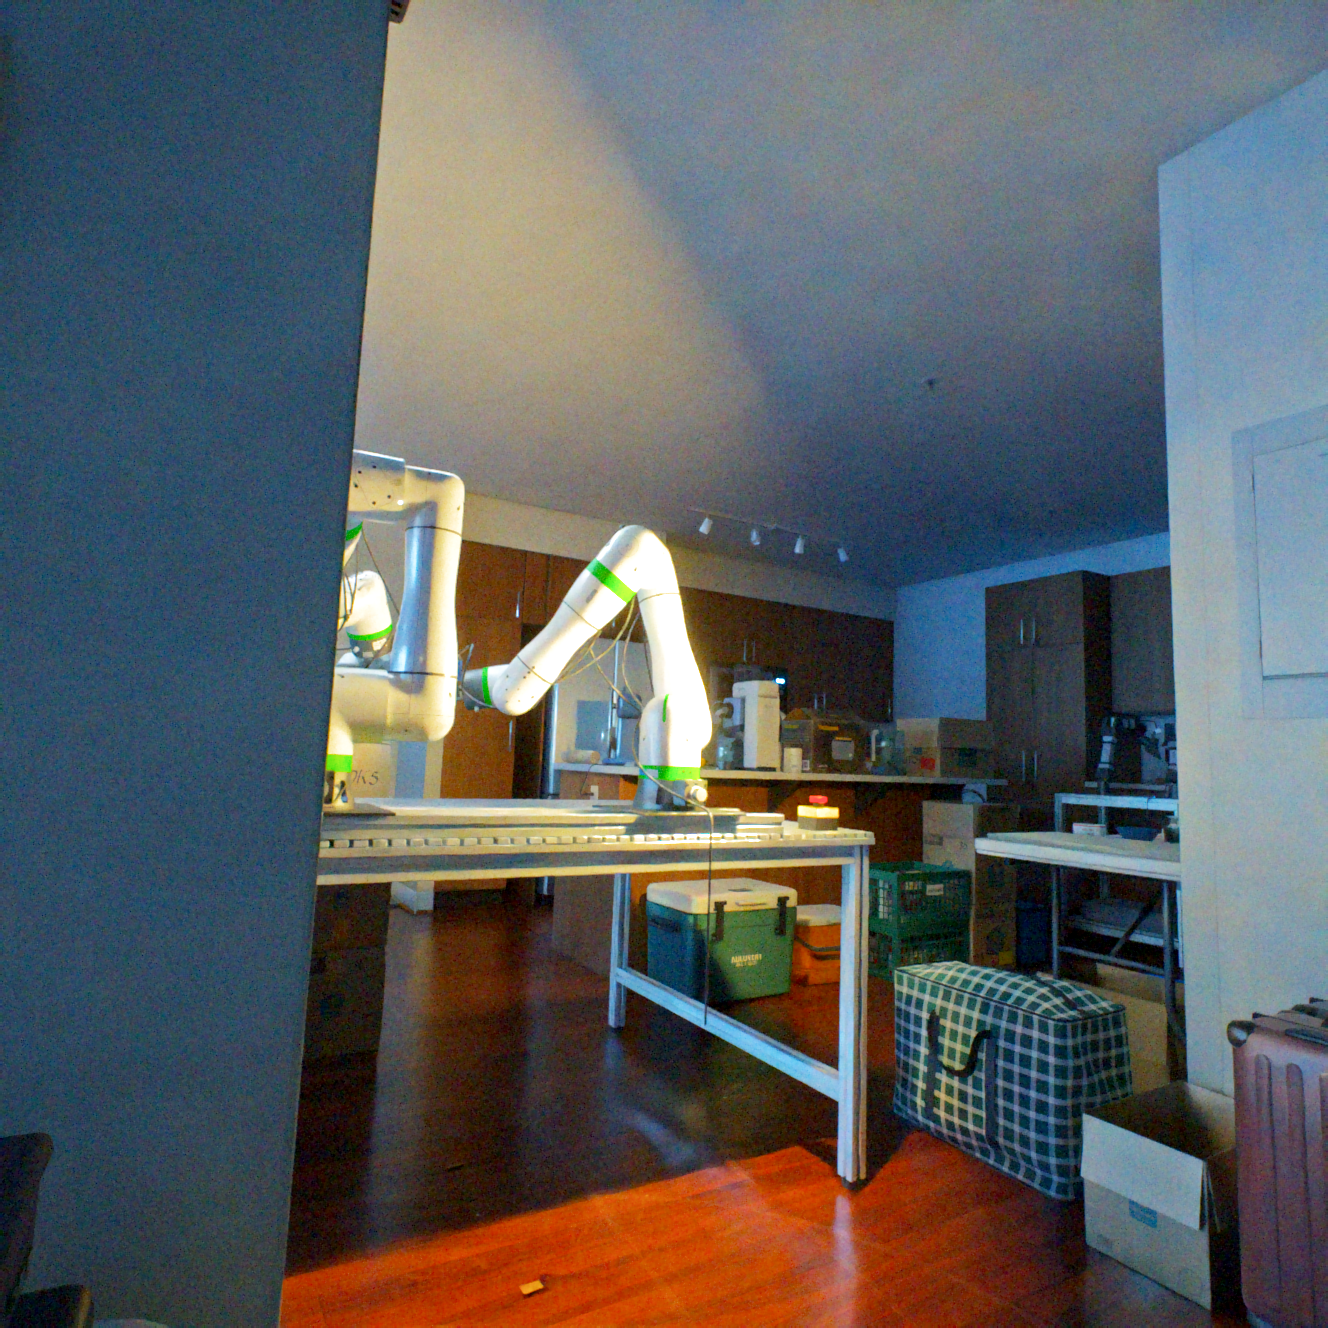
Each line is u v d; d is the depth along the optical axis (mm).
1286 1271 1375
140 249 385
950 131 2167
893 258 2716
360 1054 2612
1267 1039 1433
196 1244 365
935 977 2259
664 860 1722
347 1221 1690
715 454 4514
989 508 5259
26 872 345
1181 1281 1555
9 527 352
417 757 5172
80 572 363
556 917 4115
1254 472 1972
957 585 7082
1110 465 4452
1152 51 1905
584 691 5478
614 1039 2841
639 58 1978
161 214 390
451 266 2857
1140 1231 1623
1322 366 1886
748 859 1828
